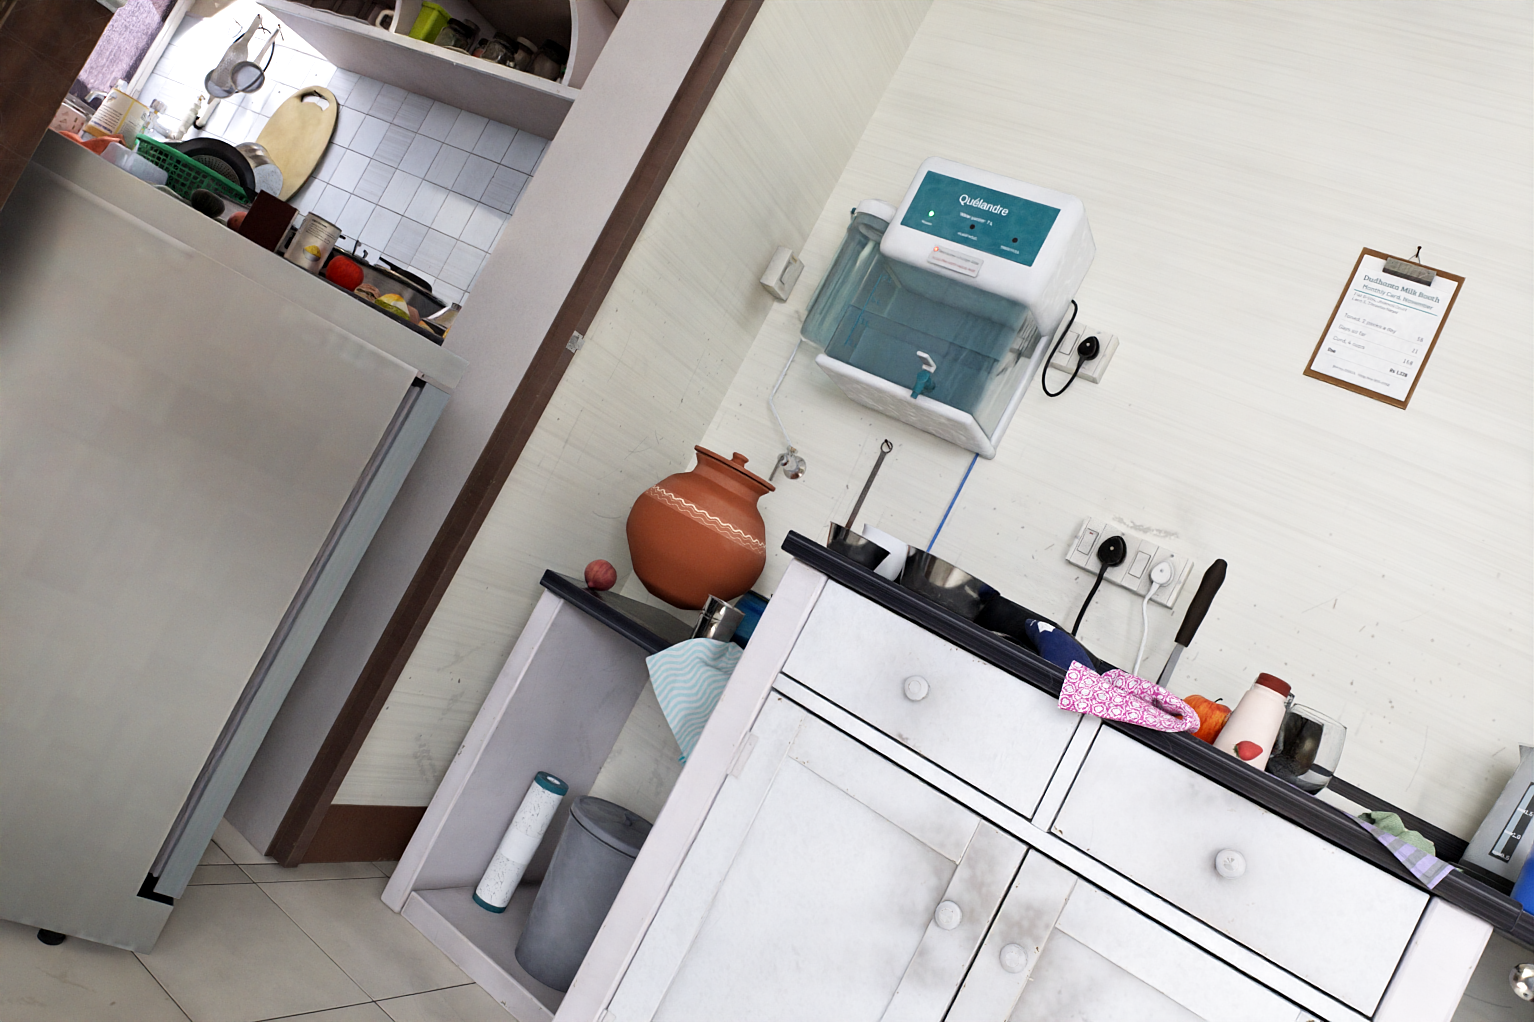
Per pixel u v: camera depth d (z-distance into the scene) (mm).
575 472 2017
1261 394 1894
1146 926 1200
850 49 2201
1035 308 1918
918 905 1308
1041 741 1294
